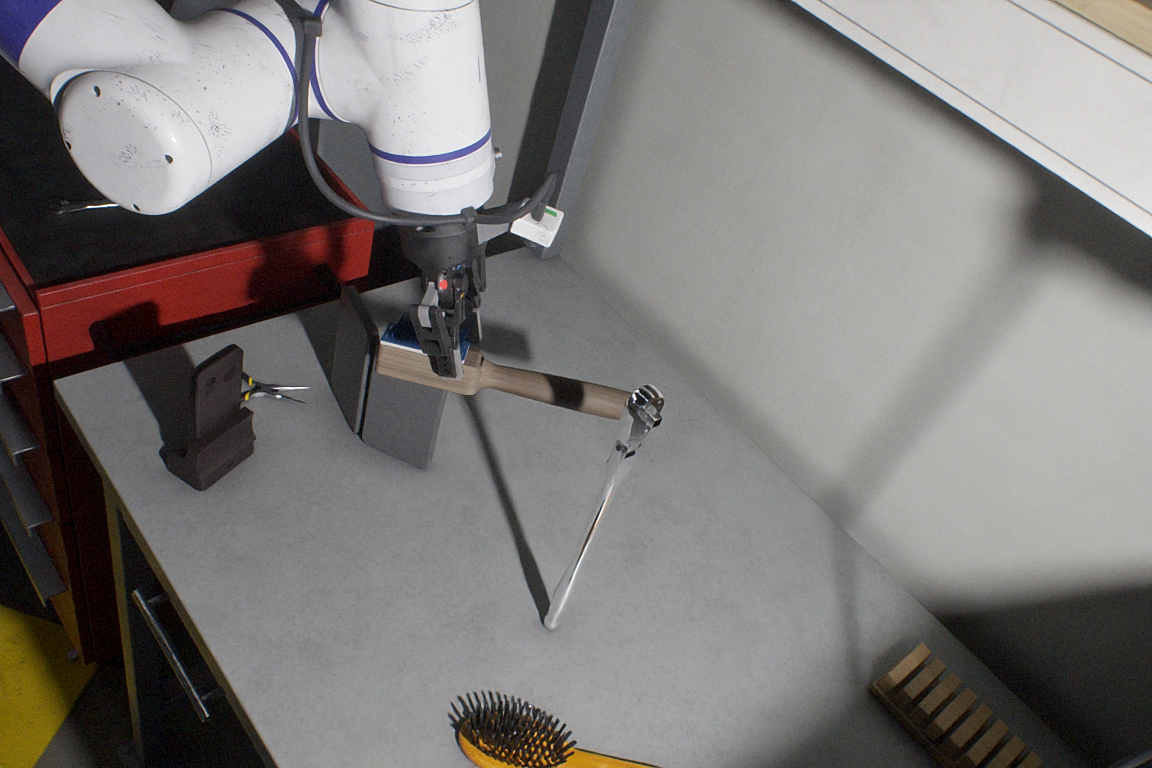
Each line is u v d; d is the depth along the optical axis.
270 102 0.689
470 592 1.010
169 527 0.973
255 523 1.003
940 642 1.126
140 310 1.187
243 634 0.913
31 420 1.258
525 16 1.419
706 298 1.318
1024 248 0.969
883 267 1.096
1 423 1.275
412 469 1.107
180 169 0.621
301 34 0.713
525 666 0.966
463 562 1.035
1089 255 0.924
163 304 1.204
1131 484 0.960
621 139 1.348
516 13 1.432
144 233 1.223
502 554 1.055
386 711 0.896
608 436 1.227
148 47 0.621
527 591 1.029
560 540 1.089
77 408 1.048
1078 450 0.990
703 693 0.996
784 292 1.214
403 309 1.298
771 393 1.281
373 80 0.707
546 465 1.164
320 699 0.888
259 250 1.247
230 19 0.685
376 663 0.927
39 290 1.087
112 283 1.135
